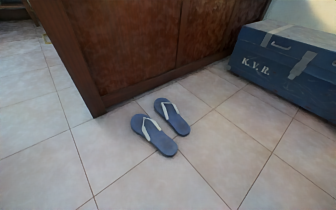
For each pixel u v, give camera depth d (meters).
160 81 0.768
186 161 0.493
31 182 0.410
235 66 0.936
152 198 0.404
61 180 0.420
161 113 0.633
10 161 0.448
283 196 0.435
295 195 0.439
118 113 0.633
